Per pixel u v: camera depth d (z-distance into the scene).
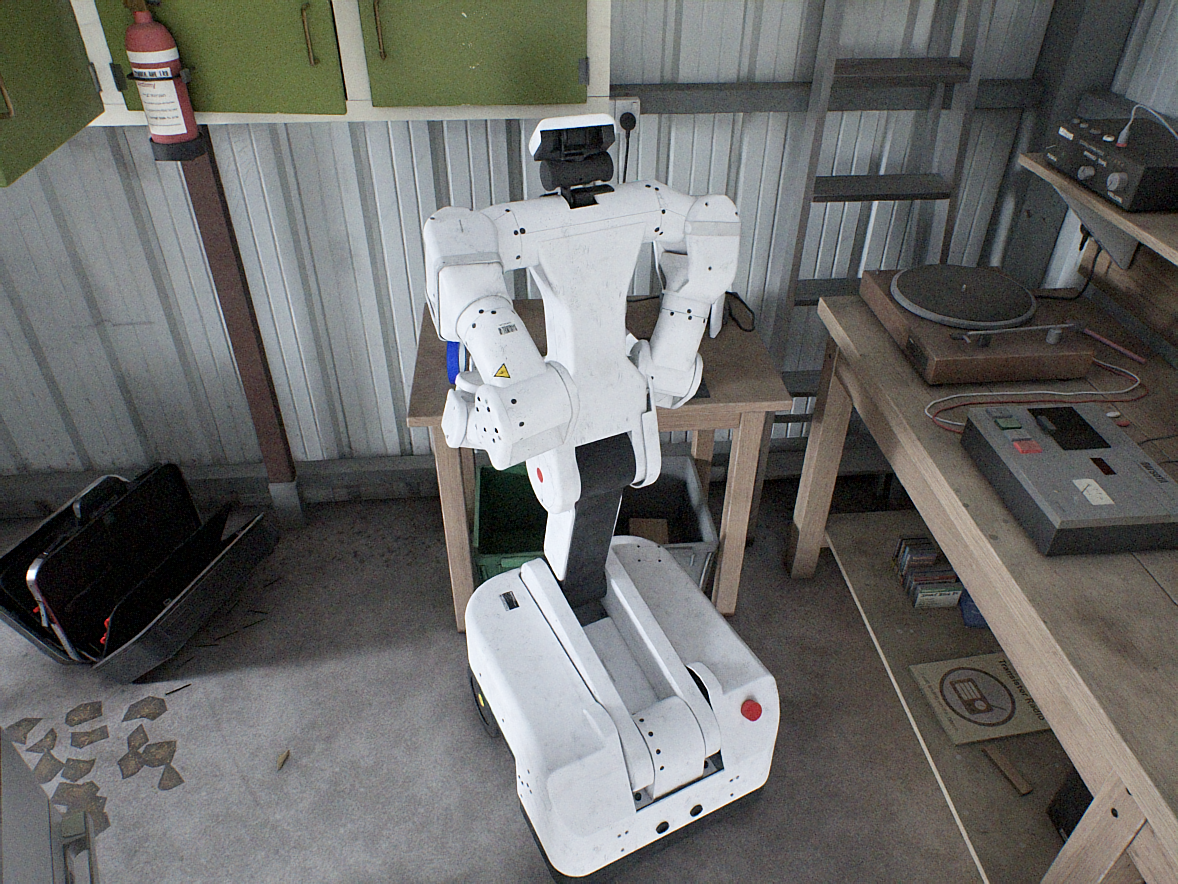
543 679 1.703
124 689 2.132
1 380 2.370
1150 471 1.344
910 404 1.651
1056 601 1.233
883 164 2.243
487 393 1.128
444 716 2.075
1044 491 1.302
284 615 2.335
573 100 1.647
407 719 2.067
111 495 2.327
